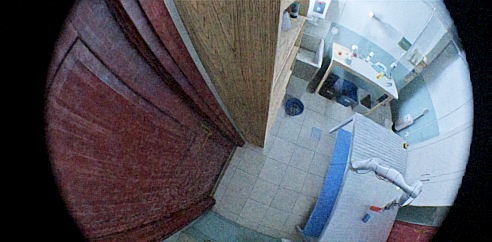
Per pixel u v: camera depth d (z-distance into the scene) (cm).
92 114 14.2
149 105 37.8
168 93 44.4
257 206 142.1
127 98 26.6
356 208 75.0
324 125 188.4
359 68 128.4
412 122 113.2
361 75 125.9
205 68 45.9
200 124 77.1
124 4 8.9
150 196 43.2
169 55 28.5
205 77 50.0
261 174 161.7
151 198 43.9
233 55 33.0
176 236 56.5
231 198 147.2
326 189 127.6
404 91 152.7
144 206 37.9
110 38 13.3
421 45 52.4
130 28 15.5
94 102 14.5
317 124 189.6
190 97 45.8
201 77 45.6
